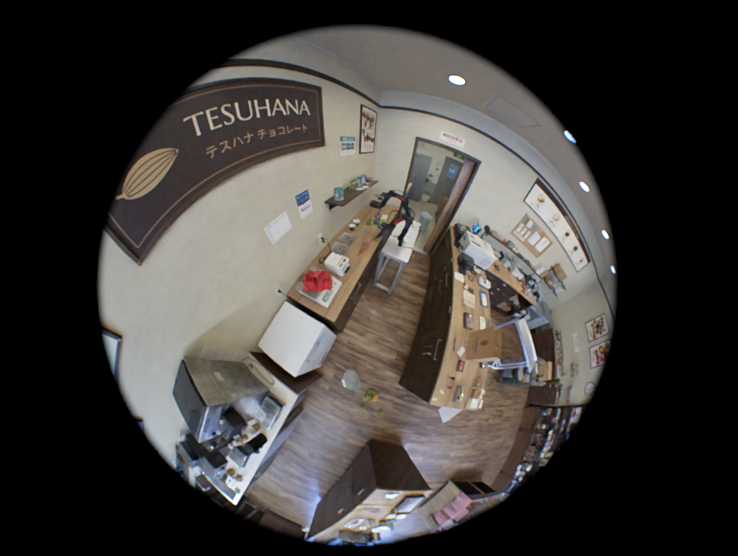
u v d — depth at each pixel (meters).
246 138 0.229
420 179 3.316
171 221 0.138
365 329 1.800
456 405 0.588
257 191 0.479
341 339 1.719
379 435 1.009
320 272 0.986
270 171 0.472
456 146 0.796
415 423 1.071
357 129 0.782
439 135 0.788
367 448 0.803
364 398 1.273
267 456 0.371
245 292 0.682
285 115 0.270
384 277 2.257
